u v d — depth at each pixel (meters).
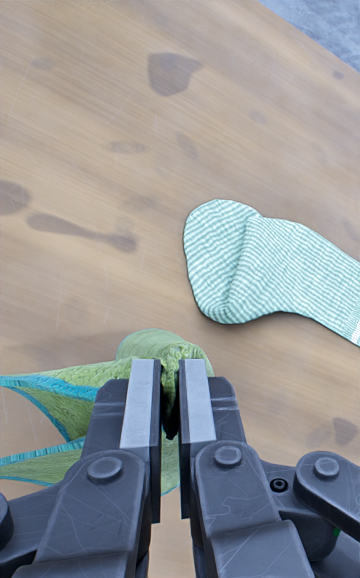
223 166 0.371
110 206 0.318
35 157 0.300
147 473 0.075
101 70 0.338
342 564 0.083
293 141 0.414
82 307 0.294
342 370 0.381
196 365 0.104
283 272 0.363
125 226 0.320
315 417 0.359
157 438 0.078
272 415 0.341
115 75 0.343
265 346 0.352
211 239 0.345
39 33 0.321
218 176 0.366
